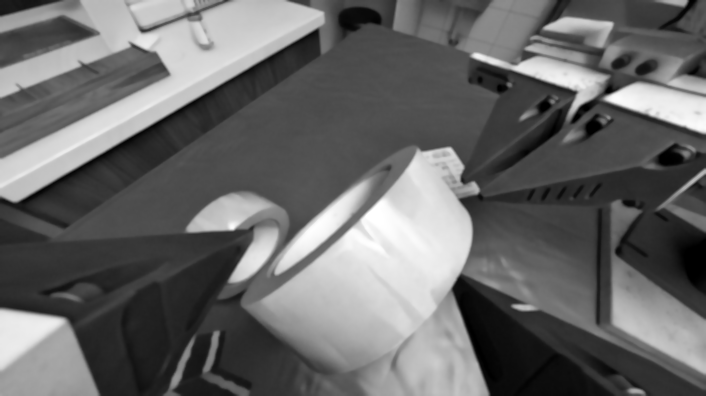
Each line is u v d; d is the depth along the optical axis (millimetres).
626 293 274
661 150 87
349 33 2202
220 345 244
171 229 316
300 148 407
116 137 366
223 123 435
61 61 445
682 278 276
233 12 597
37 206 334
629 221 329
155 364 51
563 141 107
